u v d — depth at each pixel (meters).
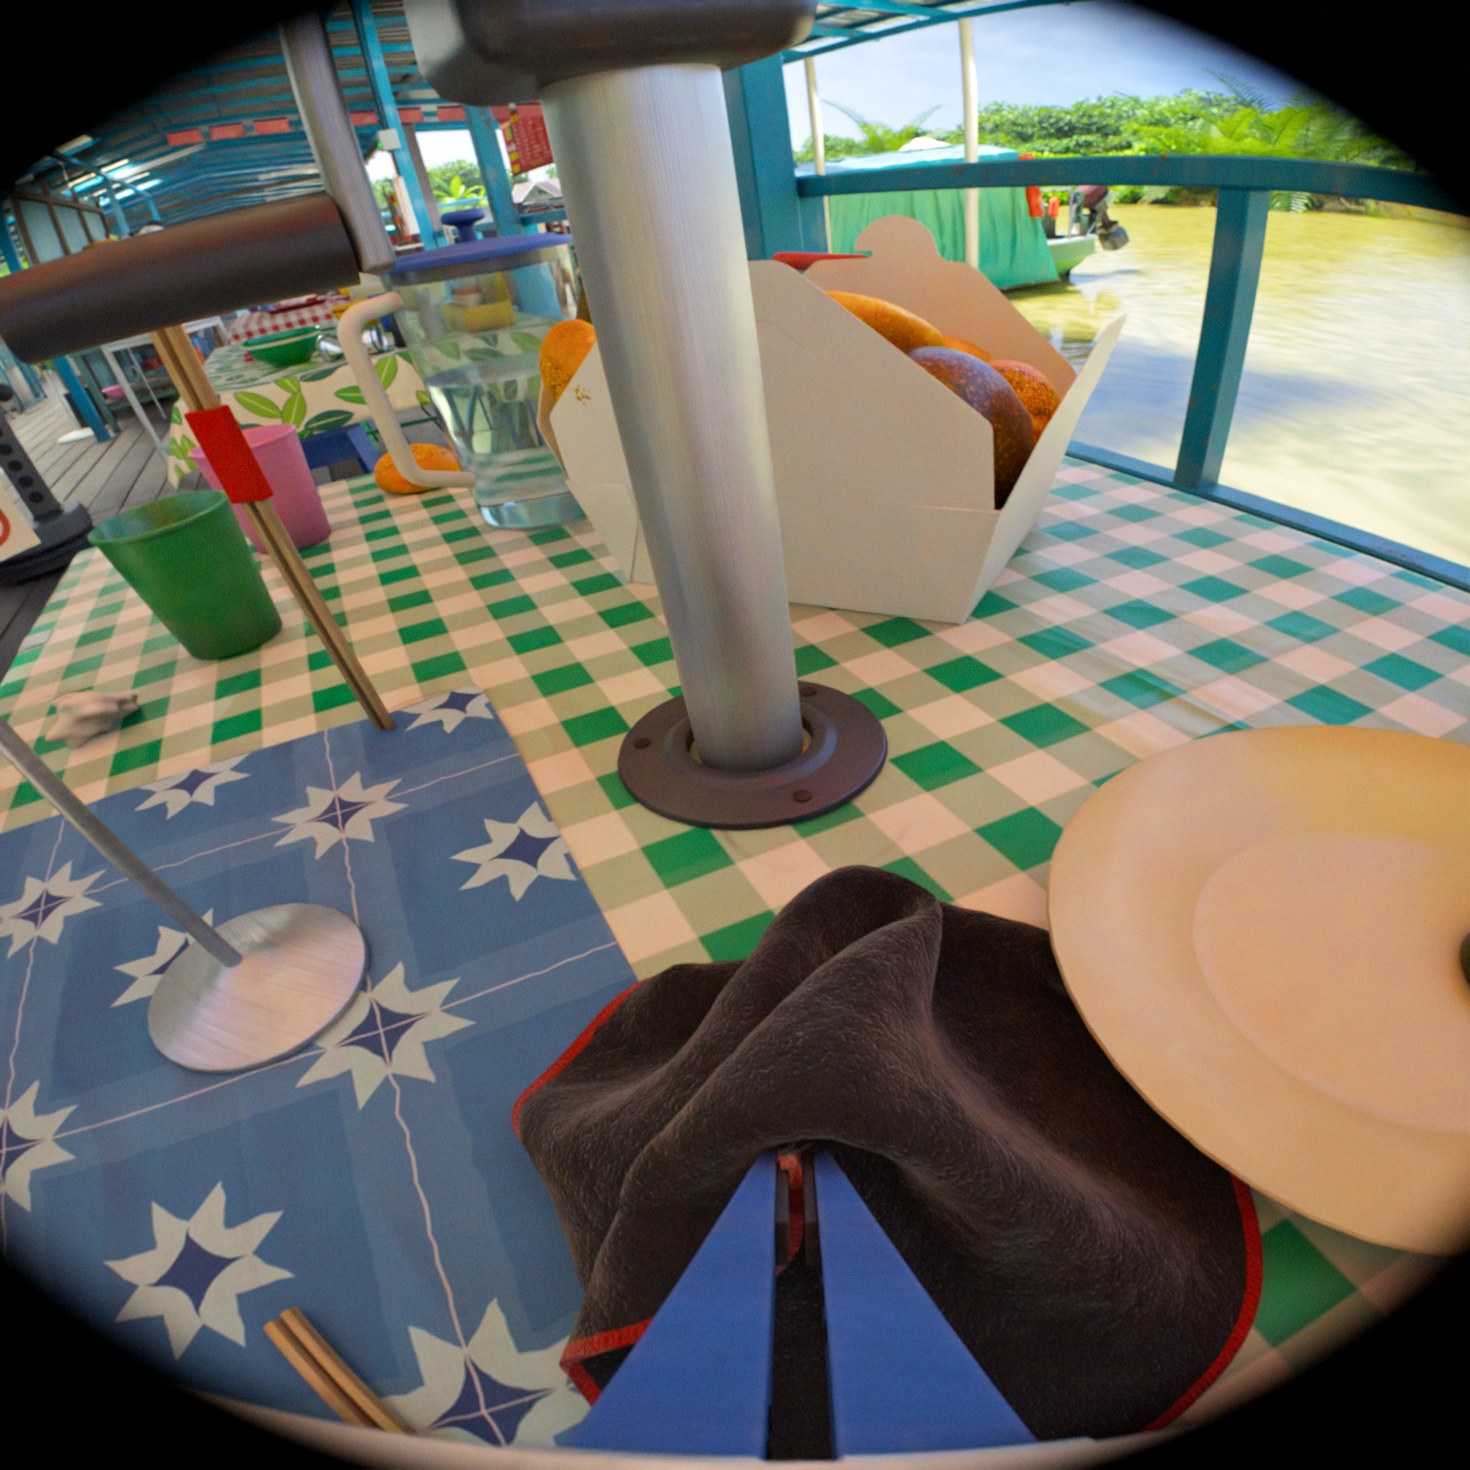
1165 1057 0.184
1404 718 0.298
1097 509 0.490
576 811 0.309
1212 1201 0.166
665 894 0.269
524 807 0.313
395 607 0.482
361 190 0.159
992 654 0.367
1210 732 0.305
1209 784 0.260
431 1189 0.191
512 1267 0.174
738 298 0.200
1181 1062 0.183
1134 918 0.223
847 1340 0.082
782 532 0.391
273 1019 0.231
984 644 0.375
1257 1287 0.148
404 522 0.613
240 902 0.284
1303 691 0.319
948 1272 0.150
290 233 0.157
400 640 0.445
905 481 0.339
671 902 0.265
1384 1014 0.194
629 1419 0.067
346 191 0.158
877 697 0.349
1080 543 0.452
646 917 0.261
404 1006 0.240
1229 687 0.327
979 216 7.681
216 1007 0.233
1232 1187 0.168
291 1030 0.229
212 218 0.155
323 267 0.165
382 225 0.166
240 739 0.379
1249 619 0.368
